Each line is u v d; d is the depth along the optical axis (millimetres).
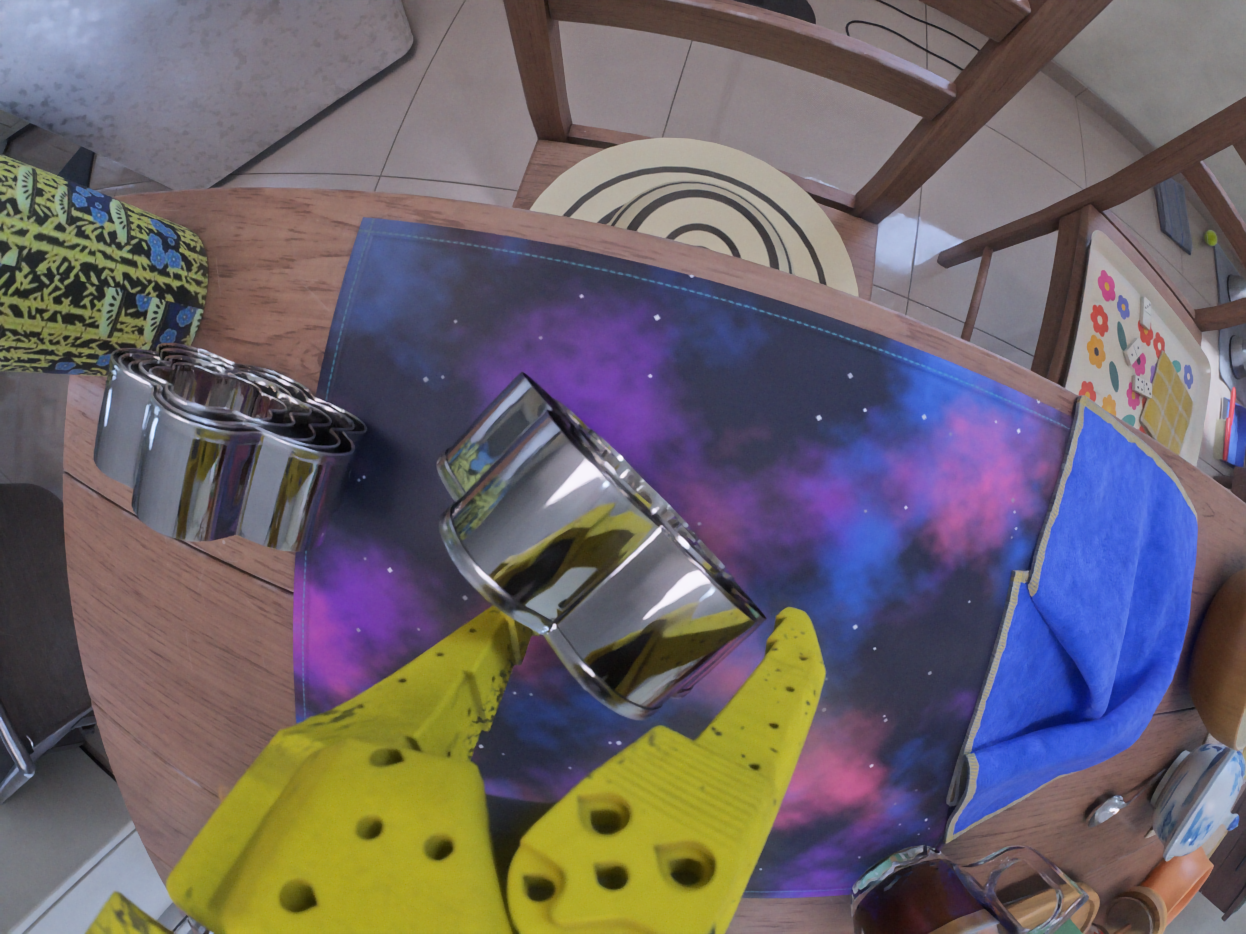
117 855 672
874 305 159
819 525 163
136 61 335
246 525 99
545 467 80
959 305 906
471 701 81
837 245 435
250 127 693
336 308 151
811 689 76
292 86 665
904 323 160
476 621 96
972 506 164
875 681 169
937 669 170
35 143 694
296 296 152
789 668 81
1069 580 161
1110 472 165
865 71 266
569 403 157
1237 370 920
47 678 472
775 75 851
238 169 821
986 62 211
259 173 828
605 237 154
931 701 171
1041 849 191
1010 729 172
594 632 83
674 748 51
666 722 167
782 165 871
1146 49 515
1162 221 884
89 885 459
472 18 814
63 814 576
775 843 175
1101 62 675
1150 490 167
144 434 76
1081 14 128
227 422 91
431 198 151
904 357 159
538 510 79
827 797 174
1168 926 501
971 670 171
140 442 81
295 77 648
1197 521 174
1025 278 904
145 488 76
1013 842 187
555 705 166
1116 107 789
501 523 80
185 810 171
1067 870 197
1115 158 878
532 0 249
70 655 572
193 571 159
